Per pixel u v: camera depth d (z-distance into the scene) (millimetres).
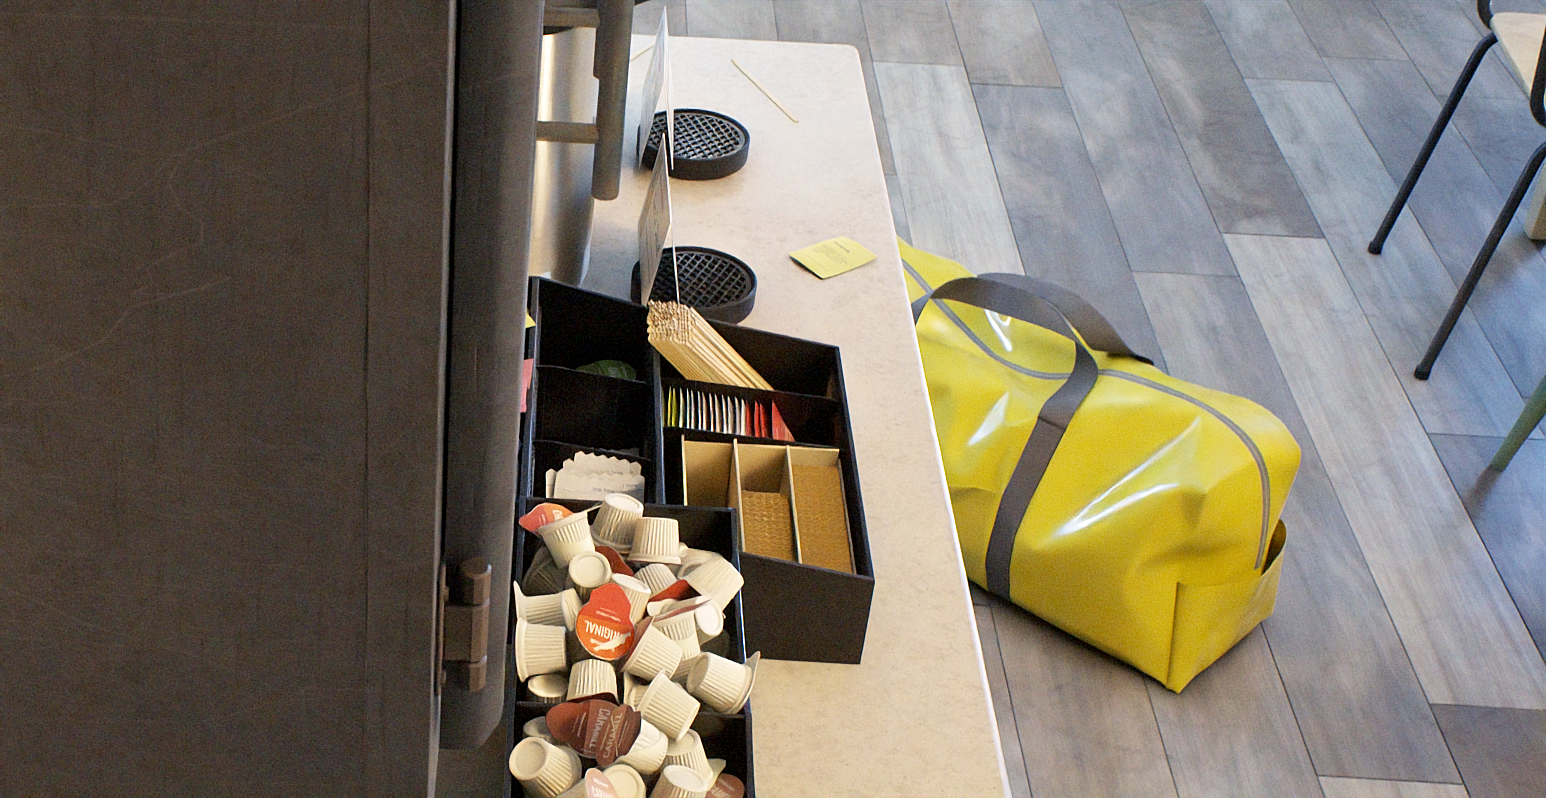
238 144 530
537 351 1584
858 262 1887
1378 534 3130
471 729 676
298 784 655
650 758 1188
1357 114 4197
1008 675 2865
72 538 605
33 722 647
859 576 1426
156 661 630
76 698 640
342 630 619
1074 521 2809
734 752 1249
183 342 565
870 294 1850
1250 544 2759
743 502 1506
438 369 565
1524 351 3531
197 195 539
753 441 1554
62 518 601
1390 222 3731
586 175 1762
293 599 613
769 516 1494
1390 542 3115
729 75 2178
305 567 606
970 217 3840
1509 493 3217
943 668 1467
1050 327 2846
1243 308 3617
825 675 1458
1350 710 2827
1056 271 3698
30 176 539
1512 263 3756
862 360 1768
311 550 602
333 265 548
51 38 516
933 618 1509
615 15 869
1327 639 2940
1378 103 4237
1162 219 3850
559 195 1744
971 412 2892
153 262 551
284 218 541
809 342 1647
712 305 1824
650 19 4465
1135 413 2780
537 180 1724
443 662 660
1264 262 3740
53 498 597
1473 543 3118
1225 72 4331
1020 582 2898
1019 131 4108
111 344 566
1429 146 3638
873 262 1893
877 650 1480
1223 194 3928
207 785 658
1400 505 3187
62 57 519
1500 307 3638
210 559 606
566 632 1268
